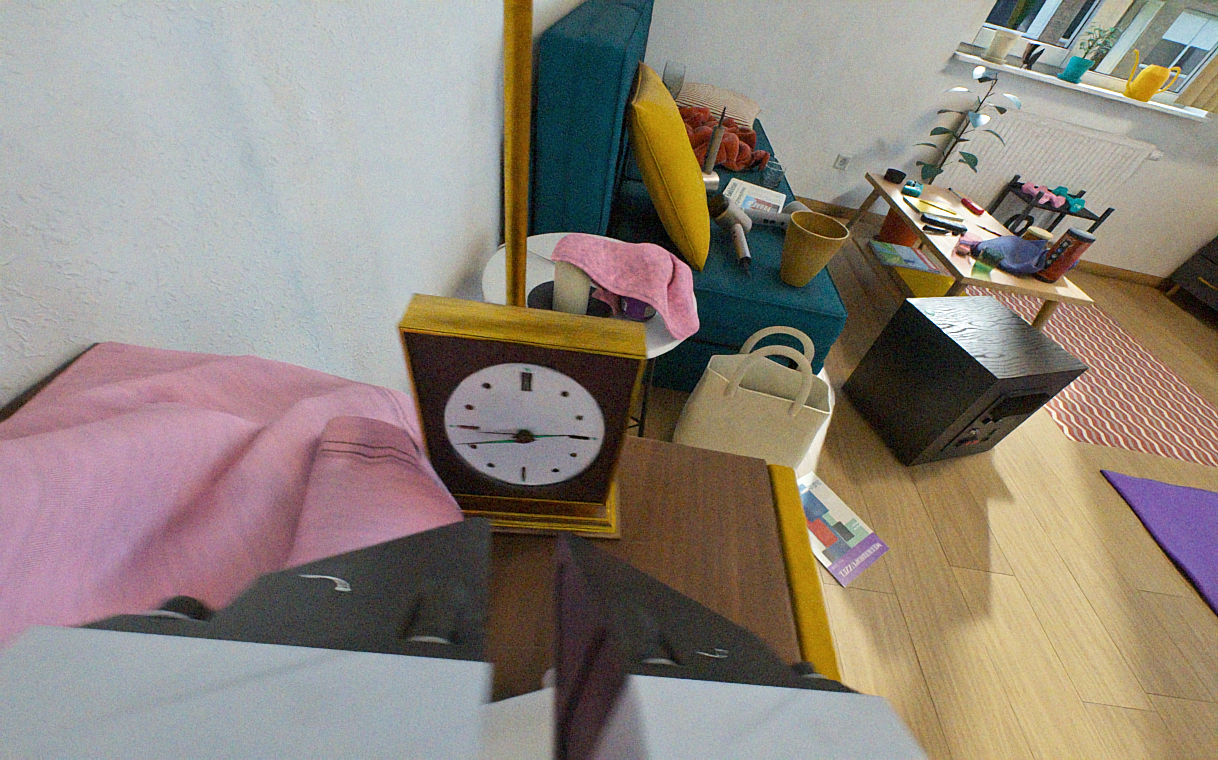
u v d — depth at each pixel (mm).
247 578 166
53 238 234
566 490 214
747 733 57
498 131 942
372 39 468
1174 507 1553
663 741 53
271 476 185
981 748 940
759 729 58
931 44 2270
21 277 224
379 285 571
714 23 2272
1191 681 1130
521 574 212
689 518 249
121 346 256
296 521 183
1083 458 1660
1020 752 949
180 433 172
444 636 61
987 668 1058
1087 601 1236
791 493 276
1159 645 1183
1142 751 994
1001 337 1322
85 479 141
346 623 58
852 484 1372
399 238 601
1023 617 1167
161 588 156
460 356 153
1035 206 2407
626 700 59
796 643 213
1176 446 1814
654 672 64
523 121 381
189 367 254
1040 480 1536
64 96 228
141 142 267
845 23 2237
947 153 2341
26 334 230
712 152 1465
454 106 700
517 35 339
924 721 956
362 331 550
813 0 2187
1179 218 2755
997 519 1381
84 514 142
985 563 1261
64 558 140
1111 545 1392
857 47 2298
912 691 993
